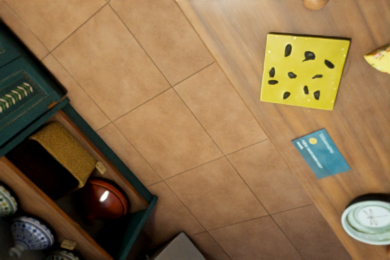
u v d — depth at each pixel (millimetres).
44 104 1494
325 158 545
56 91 1627
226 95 1420
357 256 646
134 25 1362
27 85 1473
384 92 463
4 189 1387
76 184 1666
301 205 1641
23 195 1431
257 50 479
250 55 486
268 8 444
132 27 1369
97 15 1384
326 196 588
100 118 1696
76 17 1417
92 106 1666
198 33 490
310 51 450
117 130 1710
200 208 1860
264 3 442
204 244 2027
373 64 435
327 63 452
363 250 633
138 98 1559
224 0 454
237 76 509
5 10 1498
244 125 1478
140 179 1867
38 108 1465
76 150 1654
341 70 454
